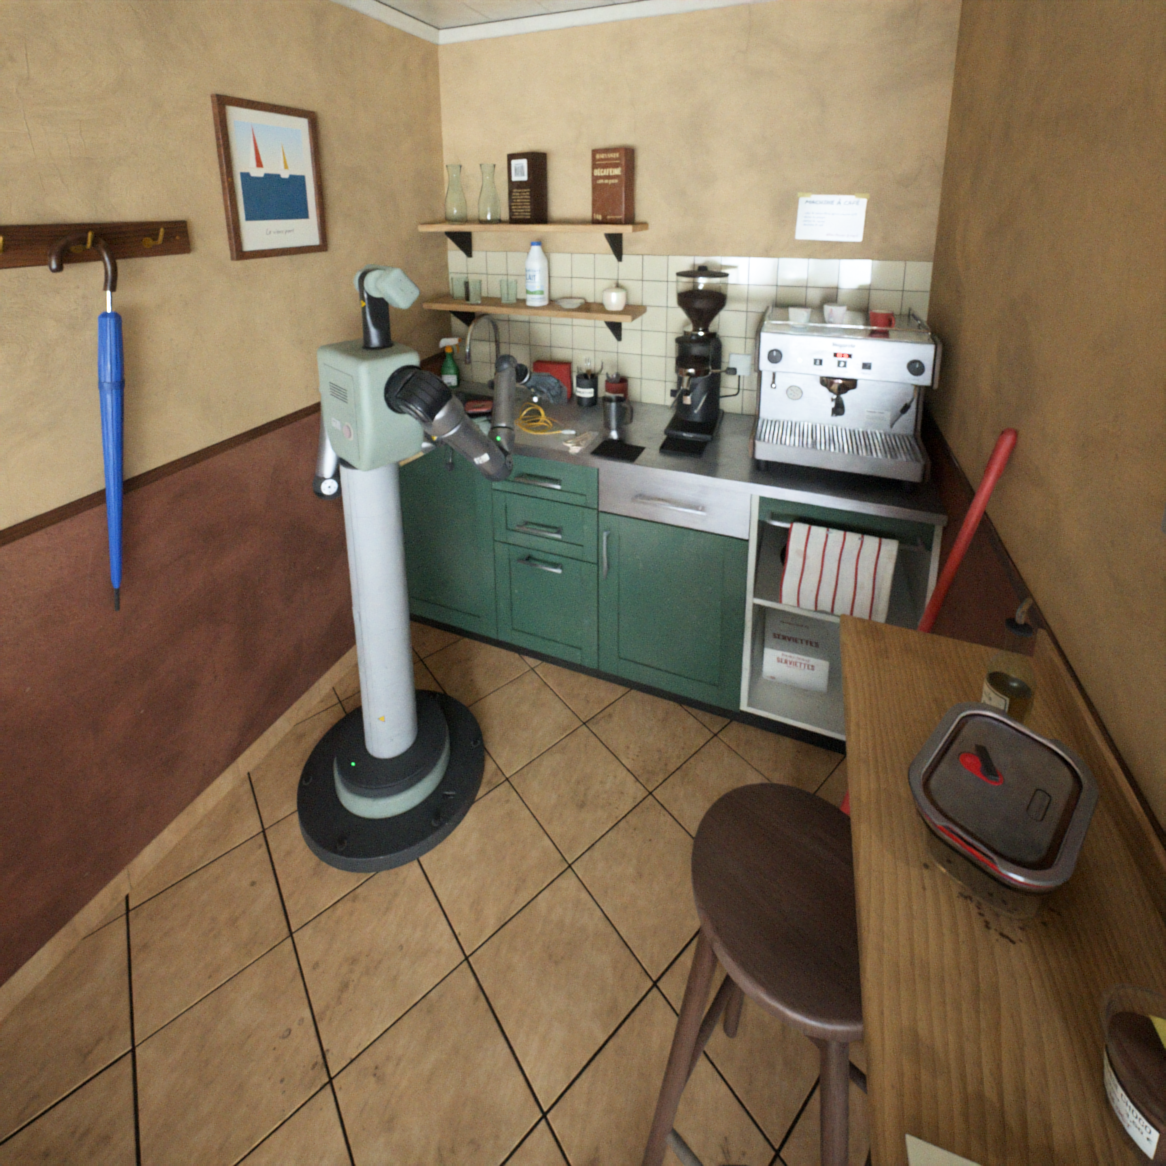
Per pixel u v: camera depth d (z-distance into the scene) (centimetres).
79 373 130.8
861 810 68.0
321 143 190.5
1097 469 78.6
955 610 138.7
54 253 121.2
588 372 239.2
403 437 149.5
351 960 134.0
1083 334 85.2
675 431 201.0
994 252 128.7
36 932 129.7
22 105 118.5
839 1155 73.7
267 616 182.3
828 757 181.7
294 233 181.4
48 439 126.2
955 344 156.3
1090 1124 44.7
